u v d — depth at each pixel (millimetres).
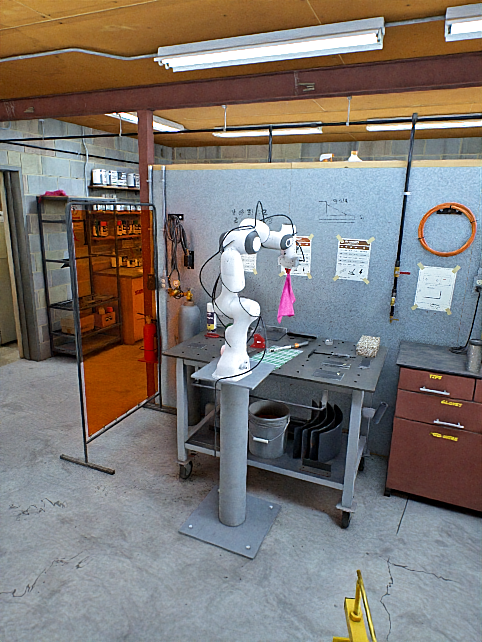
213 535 2348
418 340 2870
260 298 3253
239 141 5976
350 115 4136
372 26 2009
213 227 3273
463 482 2489
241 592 2020
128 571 2121
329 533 2399
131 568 2138
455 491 2519
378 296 2907
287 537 2362
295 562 2198
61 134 4779
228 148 6440
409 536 2390
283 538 2355
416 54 2471
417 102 3575
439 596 2023
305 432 2515
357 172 2783
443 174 2595
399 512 2578
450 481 2517
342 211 2875
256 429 2536
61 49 2476
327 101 3612
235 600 1978
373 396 3078
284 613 1921
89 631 1820
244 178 3090
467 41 2264
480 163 2507
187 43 2385
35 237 4626
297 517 2516
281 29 2167
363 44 2158
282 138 5625
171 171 3306
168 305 3597
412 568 2178
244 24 2117
